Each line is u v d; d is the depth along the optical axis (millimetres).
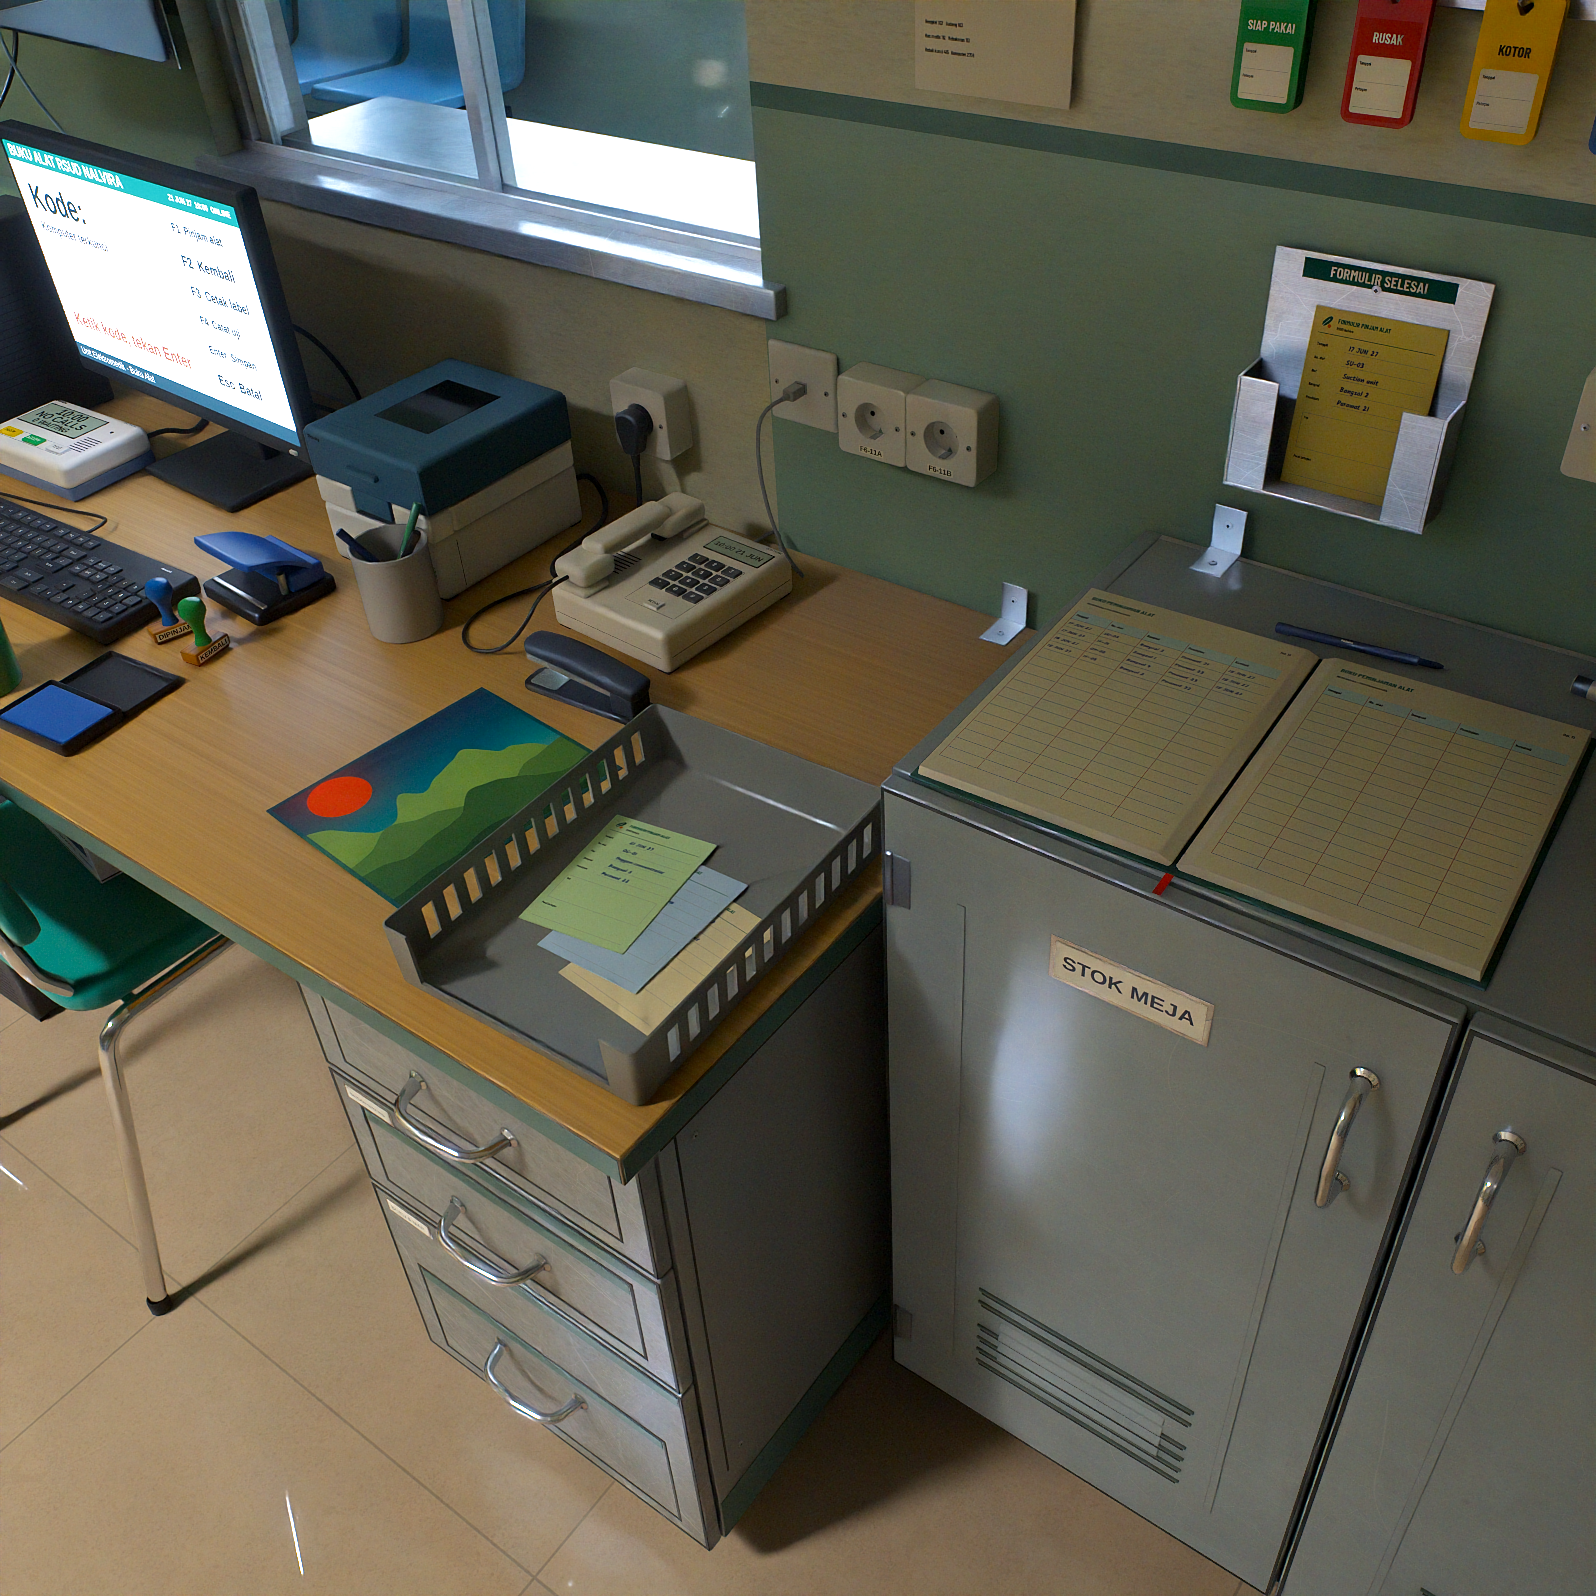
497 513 1675
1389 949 983
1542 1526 1153
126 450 1919
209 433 2035
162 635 1622
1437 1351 1117
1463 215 1118
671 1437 1416
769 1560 1585
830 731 1450
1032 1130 1272
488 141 1753
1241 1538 1425
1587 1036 922
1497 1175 950
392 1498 1656
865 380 1492
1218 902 1033
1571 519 1191
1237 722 1164
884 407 1492
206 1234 1935
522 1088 1125
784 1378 1524
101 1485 1683
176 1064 2162
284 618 1658
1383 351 1192
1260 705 1179
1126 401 1372
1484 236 1118
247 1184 1992
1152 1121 1171
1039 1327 1437
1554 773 1098
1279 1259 1169
